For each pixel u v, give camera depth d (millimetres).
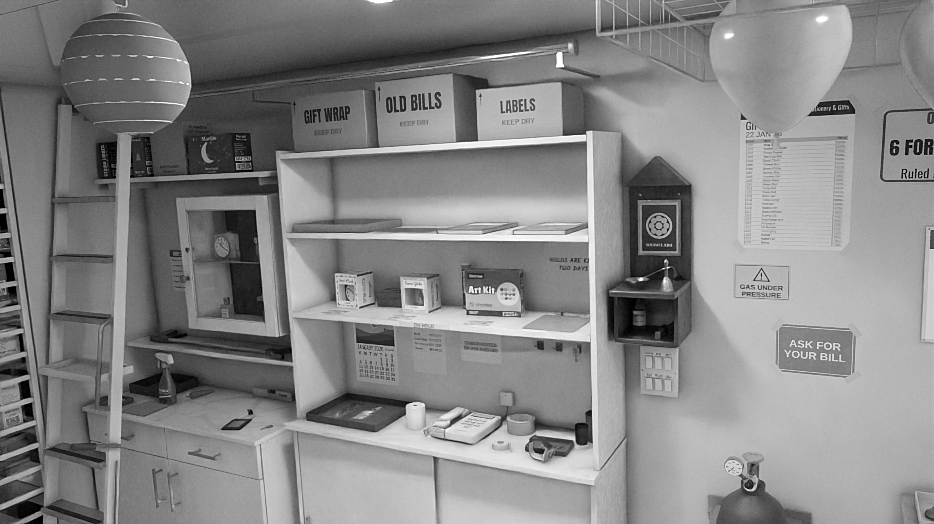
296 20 1908
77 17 1758
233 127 3048
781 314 2101
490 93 2162
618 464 2319
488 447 2348
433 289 2535
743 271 2133
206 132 2961
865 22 1894
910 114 1874
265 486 2684
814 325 2062
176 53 1452
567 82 2311
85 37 1367
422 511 2446
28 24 1810
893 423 2001
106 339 3240
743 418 2198
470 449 2338
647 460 2369
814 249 2031
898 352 1970
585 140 2002
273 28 2000
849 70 1927
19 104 2872
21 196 2889
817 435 2102
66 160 2989
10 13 1685
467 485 2366
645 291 2051
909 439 1988
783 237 2066
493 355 2580
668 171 2129
